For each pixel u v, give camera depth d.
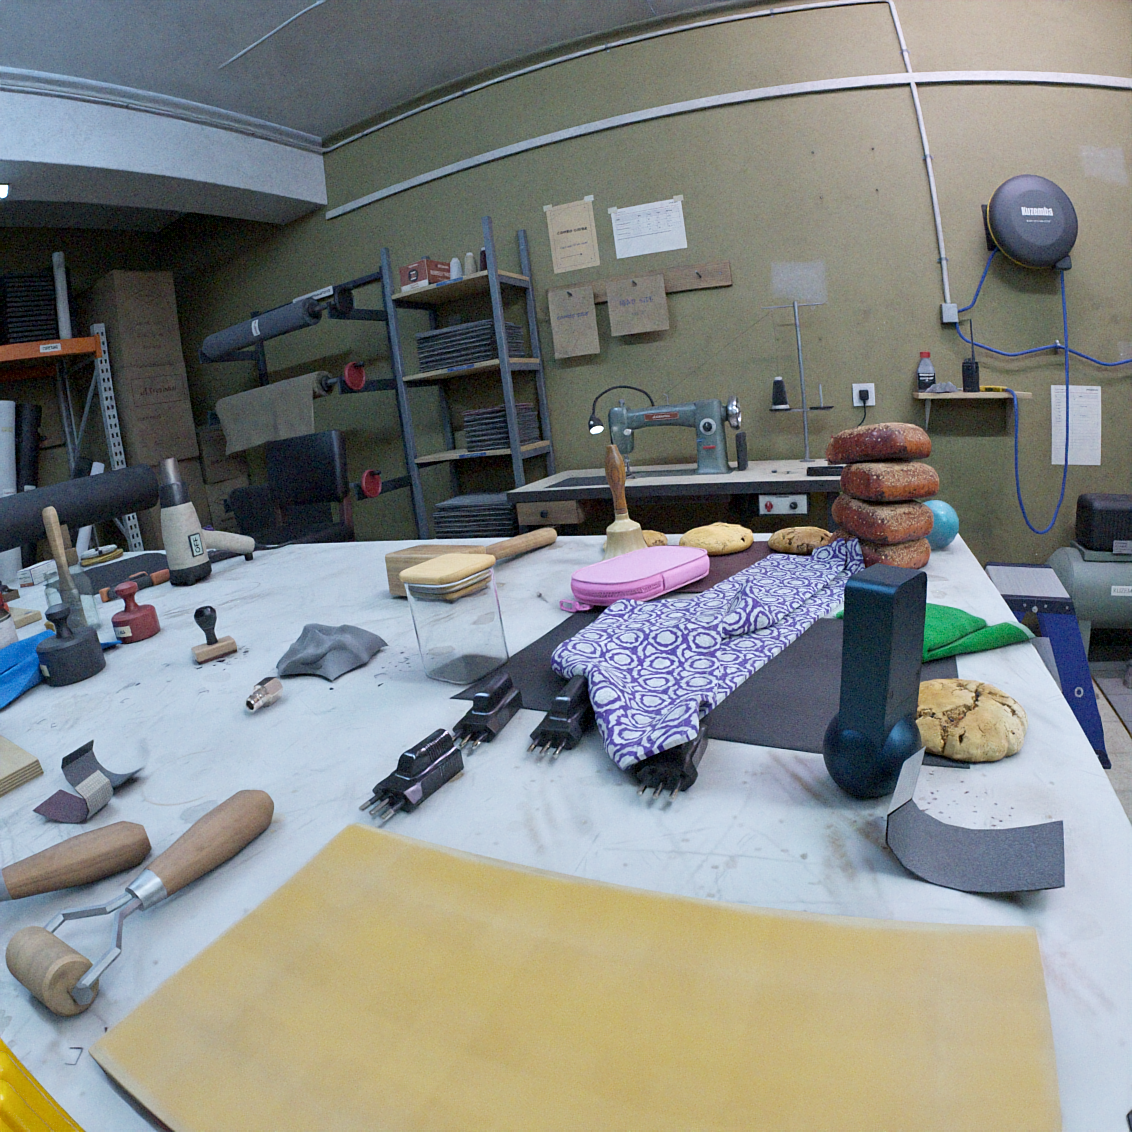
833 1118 0.146
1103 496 1.721
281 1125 0.162
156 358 3.062
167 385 3.127
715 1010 0.198
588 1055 0.188
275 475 2.327
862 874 0.268
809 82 1.874
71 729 0.530
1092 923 0.195
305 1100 0.174
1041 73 1.461
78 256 3.075
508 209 2.576
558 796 0.375
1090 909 0.202
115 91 1.782
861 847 0.286
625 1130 0.157
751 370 2.376
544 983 0.223
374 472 2.761
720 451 2.205
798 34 1.832
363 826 0.339
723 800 0.347
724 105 2.062
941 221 1.875
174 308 3.126
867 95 1.820
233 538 1.219
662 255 2.376
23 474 2.780
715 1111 0.159
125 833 0.322
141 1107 0.173
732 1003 0.200
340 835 0.331
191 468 3.339
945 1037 0.161
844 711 0.318
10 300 2.339
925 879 0.252
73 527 1.707
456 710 0.504
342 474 2.171
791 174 2.057
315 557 1.198
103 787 0.384
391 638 0.691
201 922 0.284
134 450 3.006
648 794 0.364
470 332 2.509
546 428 2.784
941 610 0.507
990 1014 0.163
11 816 0.380
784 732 0.403
